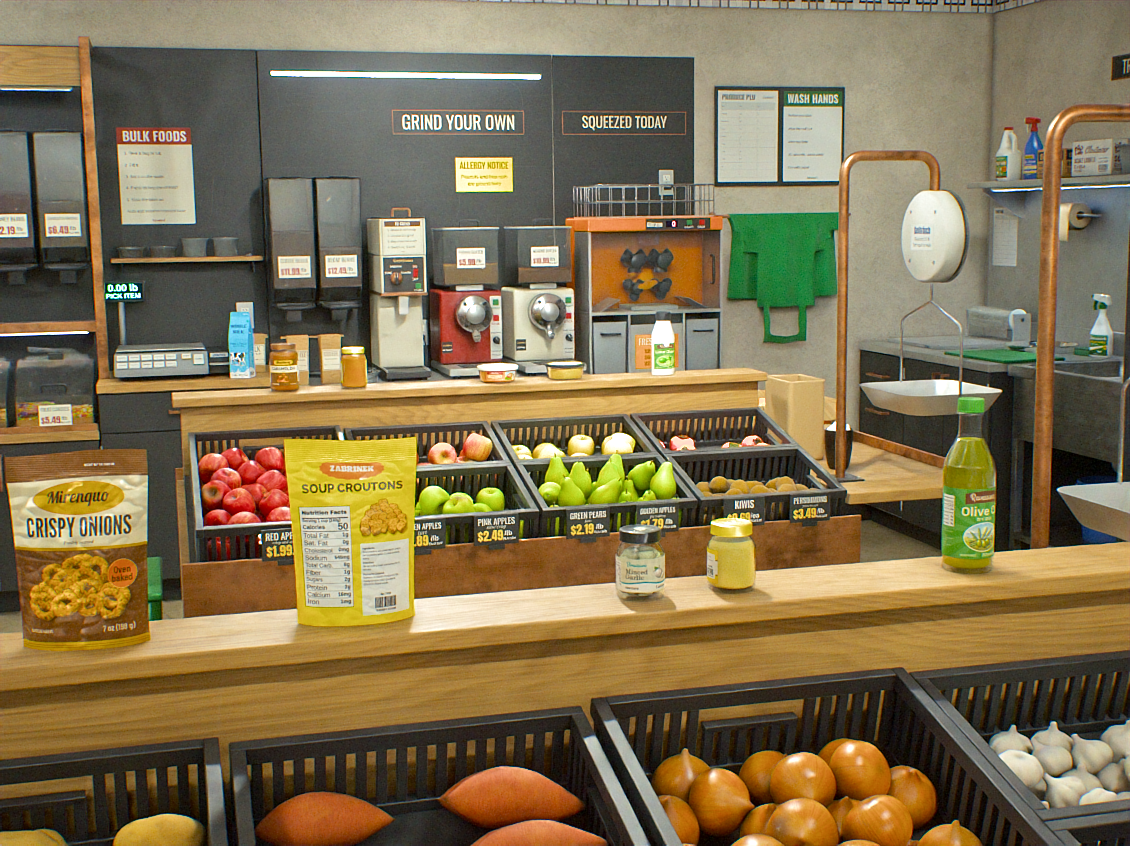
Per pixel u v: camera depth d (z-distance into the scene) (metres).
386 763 1.648
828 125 7.018
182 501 3.867
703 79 6.837
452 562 3.520
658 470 3.770
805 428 4.351
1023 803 1.556
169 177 6.253
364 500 1.691
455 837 1.644
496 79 6.563
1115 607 1.932
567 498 3.613
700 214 6.460
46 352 6.218
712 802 1.621
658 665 1.772
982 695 1.840
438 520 3.492
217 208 6.322
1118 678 1.894
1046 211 2.331
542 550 3.576
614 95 6.734
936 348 6.721
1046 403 2.371
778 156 6.973
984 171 7.281
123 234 6.235
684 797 1.672
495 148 6.604
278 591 3.419
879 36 7.039
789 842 1.512
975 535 1.889
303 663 1.638
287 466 1.679
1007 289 7.173
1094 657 1.872
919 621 1.858
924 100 7.145
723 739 1.757
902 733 1.783
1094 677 1.878
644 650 1.764
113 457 1.622
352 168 6.449
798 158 7.001
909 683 1.770
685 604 1.770
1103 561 1.959
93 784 1.560
